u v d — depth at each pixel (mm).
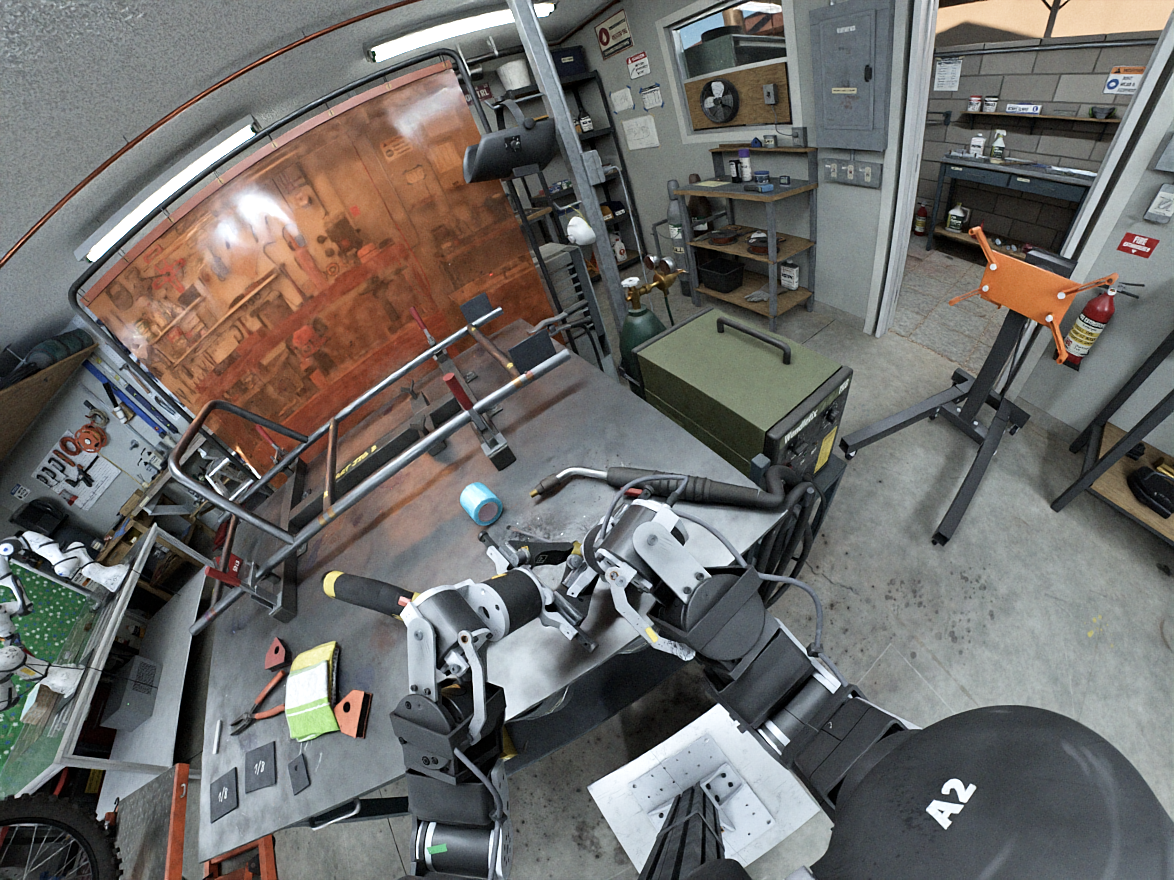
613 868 732
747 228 2111
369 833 902
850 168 1245
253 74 780
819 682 236
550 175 2807
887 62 753
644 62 1685
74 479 1643
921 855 52
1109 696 453
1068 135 1025
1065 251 668
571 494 569
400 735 223
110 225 818
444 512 627
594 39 1772
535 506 575
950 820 55
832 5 716
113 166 643
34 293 762
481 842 207
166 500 2308
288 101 1147
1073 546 746
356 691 421
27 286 692
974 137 1537
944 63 1376
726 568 276
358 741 385
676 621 269
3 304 624
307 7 612
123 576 1275
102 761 696
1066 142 1060
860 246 1538
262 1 487
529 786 967
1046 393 984
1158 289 447
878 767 99
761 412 656
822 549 1206
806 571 1179
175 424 2138
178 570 2693
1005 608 776
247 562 531
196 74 583
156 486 1833
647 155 2391
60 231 657
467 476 669
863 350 1773
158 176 919
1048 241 1550
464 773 216
